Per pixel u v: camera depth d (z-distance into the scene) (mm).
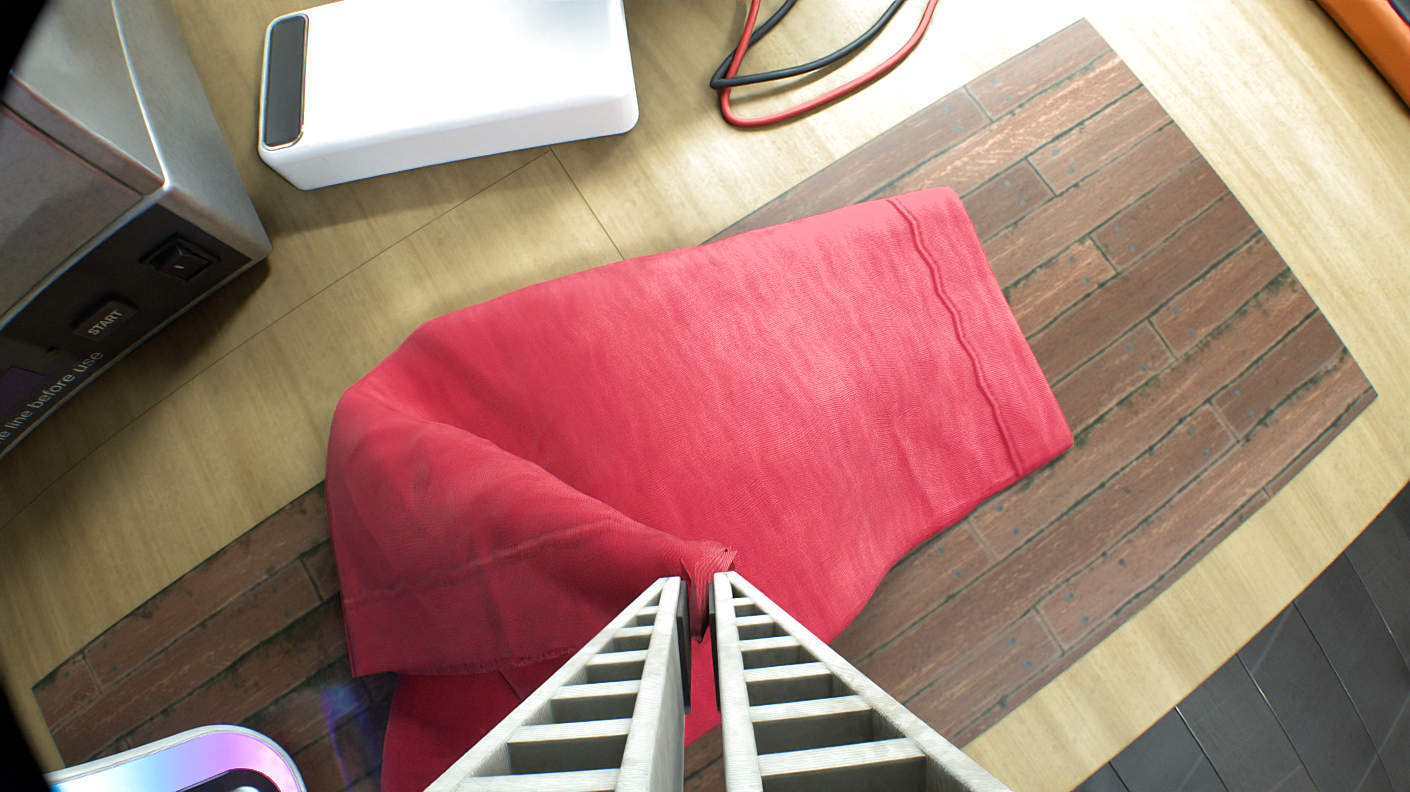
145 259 207
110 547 233
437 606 174
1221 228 258
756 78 261
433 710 198
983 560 233
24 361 204
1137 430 242
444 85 238
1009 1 278
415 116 236
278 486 238
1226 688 1028
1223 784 998
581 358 217
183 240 211
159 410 243
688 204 259
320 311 251
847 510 206
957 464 234
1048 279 253
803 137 264
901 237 239
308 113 236
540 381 220
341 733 221
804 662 84
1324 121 269
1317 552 234
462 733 194
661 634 93
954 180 260
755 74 262
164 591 229
